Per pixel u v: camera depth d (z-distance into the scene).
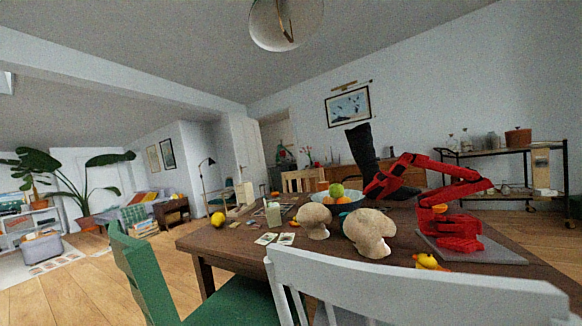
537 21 1.575
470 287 0.183
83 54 1.460
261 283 0.772
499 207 1.862
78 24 1.209
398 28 1.836
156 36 1.422
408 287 0.207
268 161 5.650
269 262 0.325
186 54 1.696
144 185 5.147
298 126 2.945
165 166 3.889
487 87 1.789
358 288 0.235
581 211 1.455
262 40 0.890
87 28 1.250
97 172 4.528
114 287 1.616
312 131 2.830
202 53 1.720
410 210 0.678
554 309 0.160
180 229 2.995
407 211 0.674
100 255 2.432
